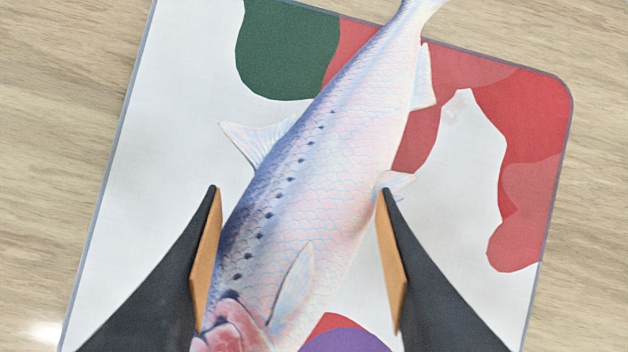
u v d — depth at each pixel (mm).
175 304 131
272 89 372
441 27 388
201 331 172
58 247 356
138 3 369
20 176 356
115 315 125
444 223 379
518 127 387
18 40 361
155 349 117
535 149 388
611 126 397
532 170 387
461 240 379
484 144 384
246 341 169
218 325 171
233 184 366
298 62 375
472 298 378
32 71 360
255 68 372
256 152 206
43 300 353
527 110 389
